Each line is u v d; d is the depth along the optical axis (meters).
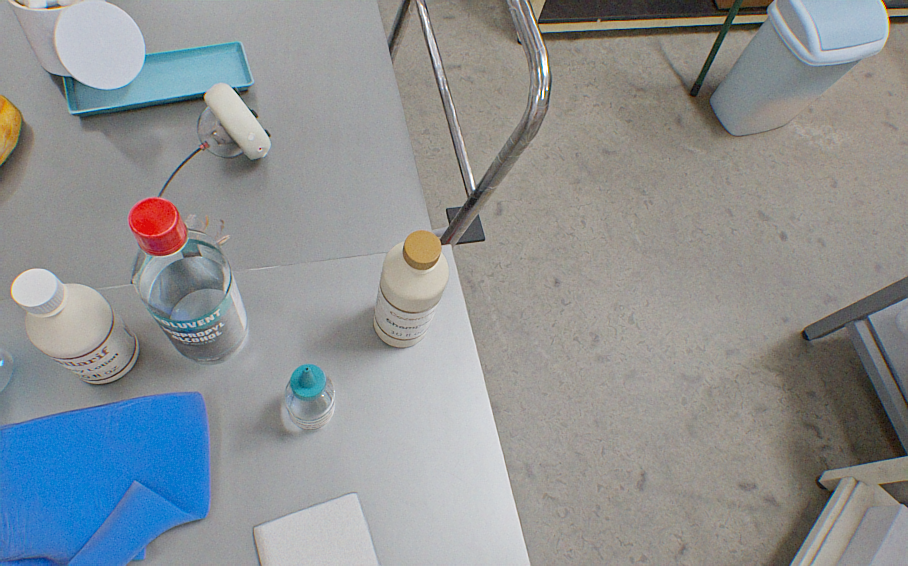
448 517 0.625
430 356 0.690
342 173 0.941
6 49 0.934
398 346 0.682
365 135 0.976
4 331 0.629
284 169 0.928
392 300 0.579
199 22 1.012
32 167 0.865
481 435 0.664
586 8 2.100
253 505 0.601
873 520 1.451
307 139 0.956
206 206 0.884
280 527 0.591
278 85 0.987
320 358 0.669
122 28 0.866
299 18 1.049
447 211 1.535
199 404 0.611
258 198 0.902
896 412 1.582
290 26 1.039
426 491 0.632
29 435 0.557
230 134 0.845
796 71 1.820
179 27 1.002
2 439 0.549
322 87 0.999
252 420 0.633
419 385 0.675
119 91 0.931
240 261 0.859
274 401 0.644
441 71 1.040
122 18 0.862
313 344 0.674
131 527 0.548
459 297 0.724
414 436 0.652
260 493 0.607
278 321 0.678
